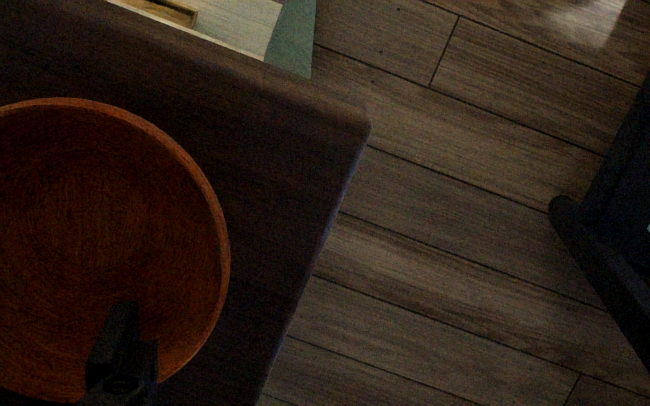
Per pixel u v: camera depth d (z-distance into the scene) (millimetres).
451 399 1461
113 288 392
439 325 1423
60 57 375
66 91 379
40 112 345
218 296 348
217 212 337
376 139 1334
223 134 383
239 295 406
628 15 1274
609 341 1426
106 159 376
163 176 372
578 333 1423
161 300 384
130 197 384
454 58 1296
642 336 960
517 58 1295
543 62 1296
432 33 1286
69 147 372
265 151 385
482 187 1353
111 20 373
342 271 1398
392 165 1345
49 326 385
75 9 370
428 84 1308
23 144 364
